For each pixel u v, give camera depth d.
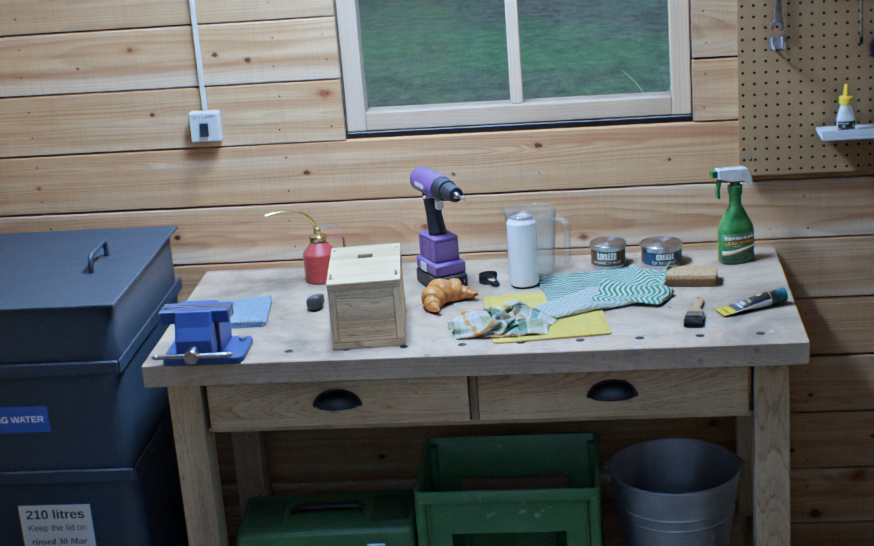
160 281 3.723
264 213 3.859
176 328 3.252
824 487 3.954
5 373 3.401
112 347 3.382
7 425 3.450
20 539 3.538
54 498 3.497
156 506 3.611
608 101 3.723
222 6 3.707
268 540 3.555
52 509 3.506
